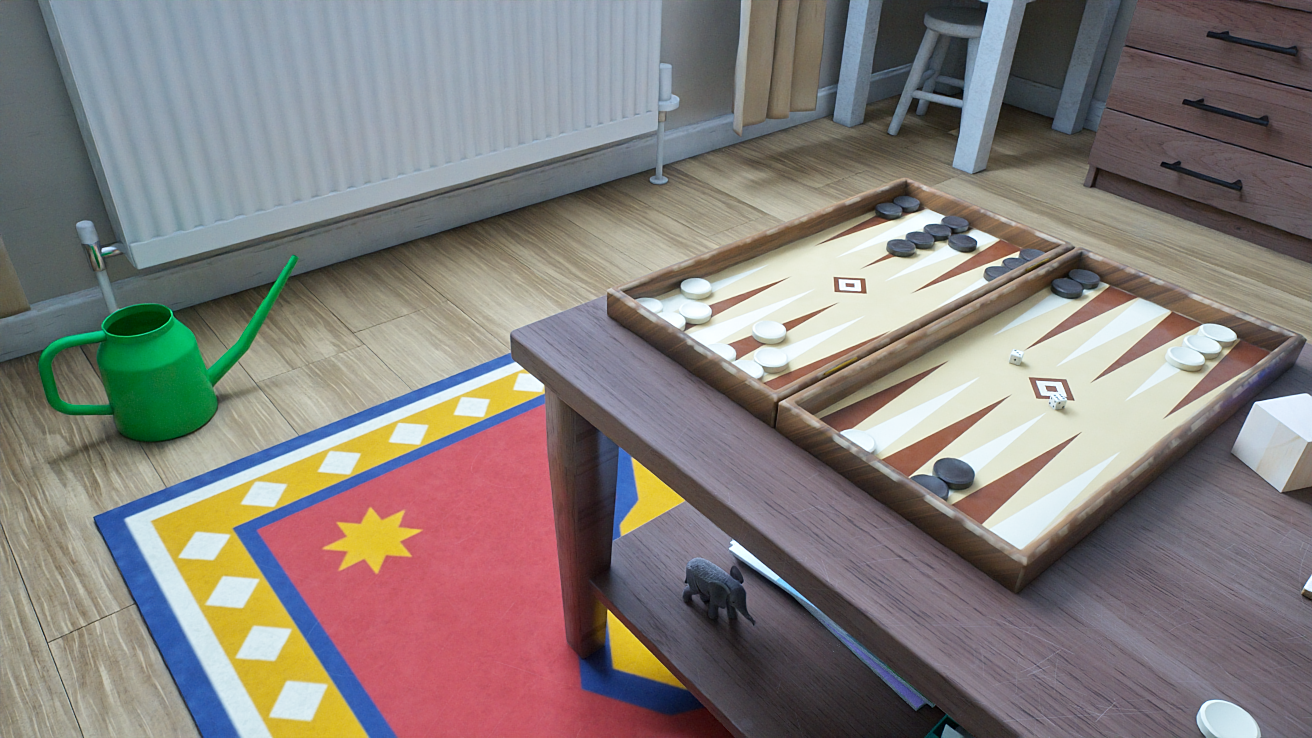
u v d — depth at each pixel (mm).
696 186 2259
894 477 692
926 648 601
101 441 1425
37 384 1538
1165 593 645
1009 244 1058
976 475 731
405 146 1756
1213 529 698
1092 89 2570
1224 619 628
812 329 899
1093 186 2317
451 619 1157
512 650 1121
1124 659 599
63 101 1485
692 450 755
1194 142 2077
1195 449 775
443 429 1460
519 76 1851
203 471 1377
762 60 2131
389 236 1950
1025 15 2693
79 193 1558
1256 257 2032
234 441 1434
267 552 1239
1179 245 2070
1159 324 924
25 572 1211
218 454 1408
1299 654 607
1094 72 2533
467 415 1491
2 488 1336
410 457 1403
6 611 1159
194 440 1433
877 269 1001
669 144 2342
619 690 1079
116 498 1326
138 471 1373
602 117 2028
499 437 1448
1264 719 566
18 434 1434
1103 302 956
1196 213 2155
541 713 1052
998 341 890
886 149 2488
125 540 1251
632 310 883
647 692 1078
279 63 1544
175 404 1409
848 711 911
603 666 1106
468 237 2008
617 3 1917
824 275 987
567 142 1992
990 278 980
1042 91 2717
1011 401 812
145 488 1344
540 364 862
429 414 1490
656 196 2206
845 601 634
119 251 1550
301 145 1631
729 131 2459
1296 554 680
